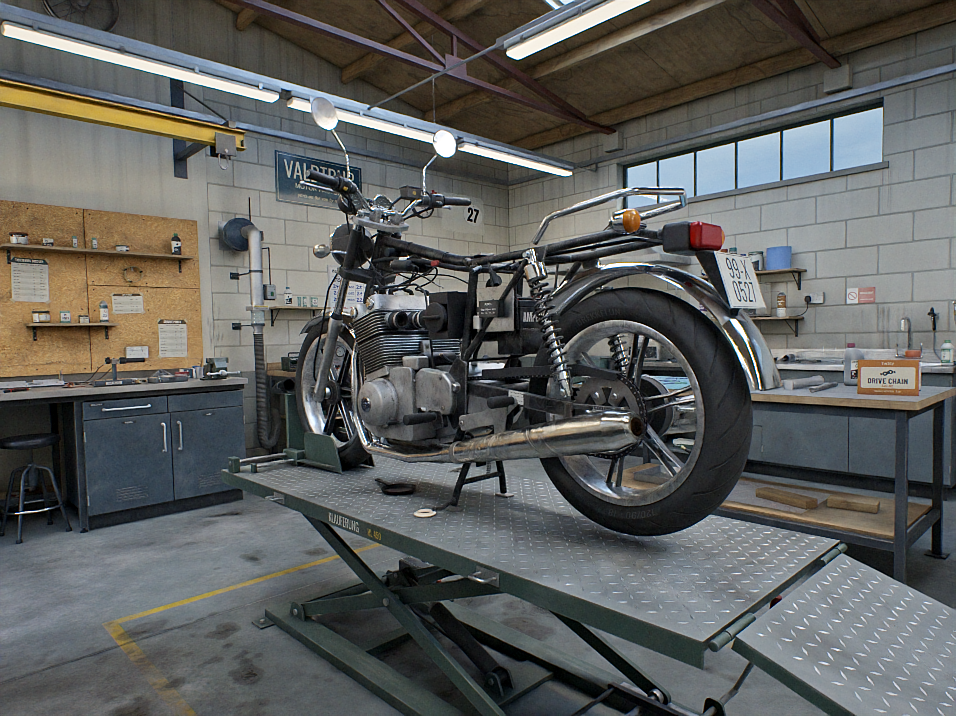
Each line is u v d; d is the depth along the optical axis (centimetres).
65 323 435.2
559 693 205.0
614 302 159.6
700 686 207.3
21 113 430.6
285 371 534.6
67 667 228.3
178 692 210.5
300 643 242.5
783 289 537.5
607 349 670.8
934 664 119.4
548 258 180.7
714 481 143.2
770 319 535.7
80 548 360.7
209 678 218.8
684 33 491.4
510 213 762.2
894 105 472.9
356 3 499.7
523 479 240.7
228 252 530.5
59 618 269.3
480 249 733.1
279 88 414.3
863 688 108.4
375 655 232.1
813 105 508.5
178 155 497.5
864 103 492.1
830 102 500.9
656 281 624.6
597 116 632.0
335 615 266.3
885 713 103.5
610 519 163.8
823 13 451.7
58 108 363.0
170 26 495.0
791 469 489.8
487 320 184.0
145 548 358.2
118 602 284.5
